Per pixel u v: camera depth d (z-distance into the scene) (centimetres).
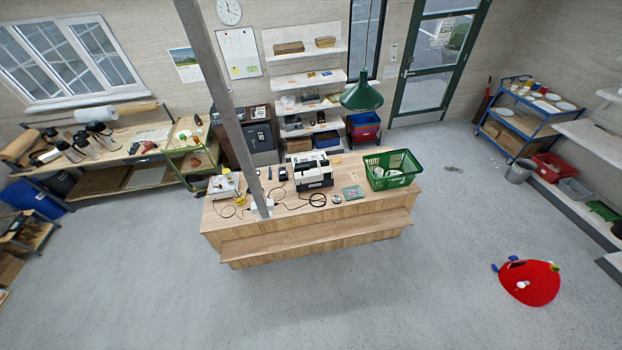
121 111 297.6
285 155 371.2
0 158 257.5
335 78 292.9
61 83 282.9
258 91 328.2
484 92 402.2
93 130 265.0
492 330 205.7
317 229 212.5
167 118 332.4
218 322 224.5
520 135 332.3
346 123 388.8
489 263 246.2
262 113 314.0
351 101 155.4
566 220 274.8
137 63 276.9
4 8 223.9
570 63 289.3
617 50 248.0
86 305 243.7
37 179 306.6
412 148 383.4
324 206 200.9
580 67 280.5
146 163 367.8
